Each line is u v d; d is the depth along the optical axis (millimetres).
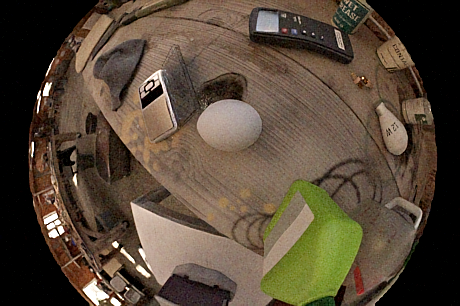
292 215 144
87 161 1514
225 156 213
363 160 169
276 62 176
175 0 153
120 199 1622
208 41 187
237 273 329
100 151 1113
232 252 316
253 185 212
